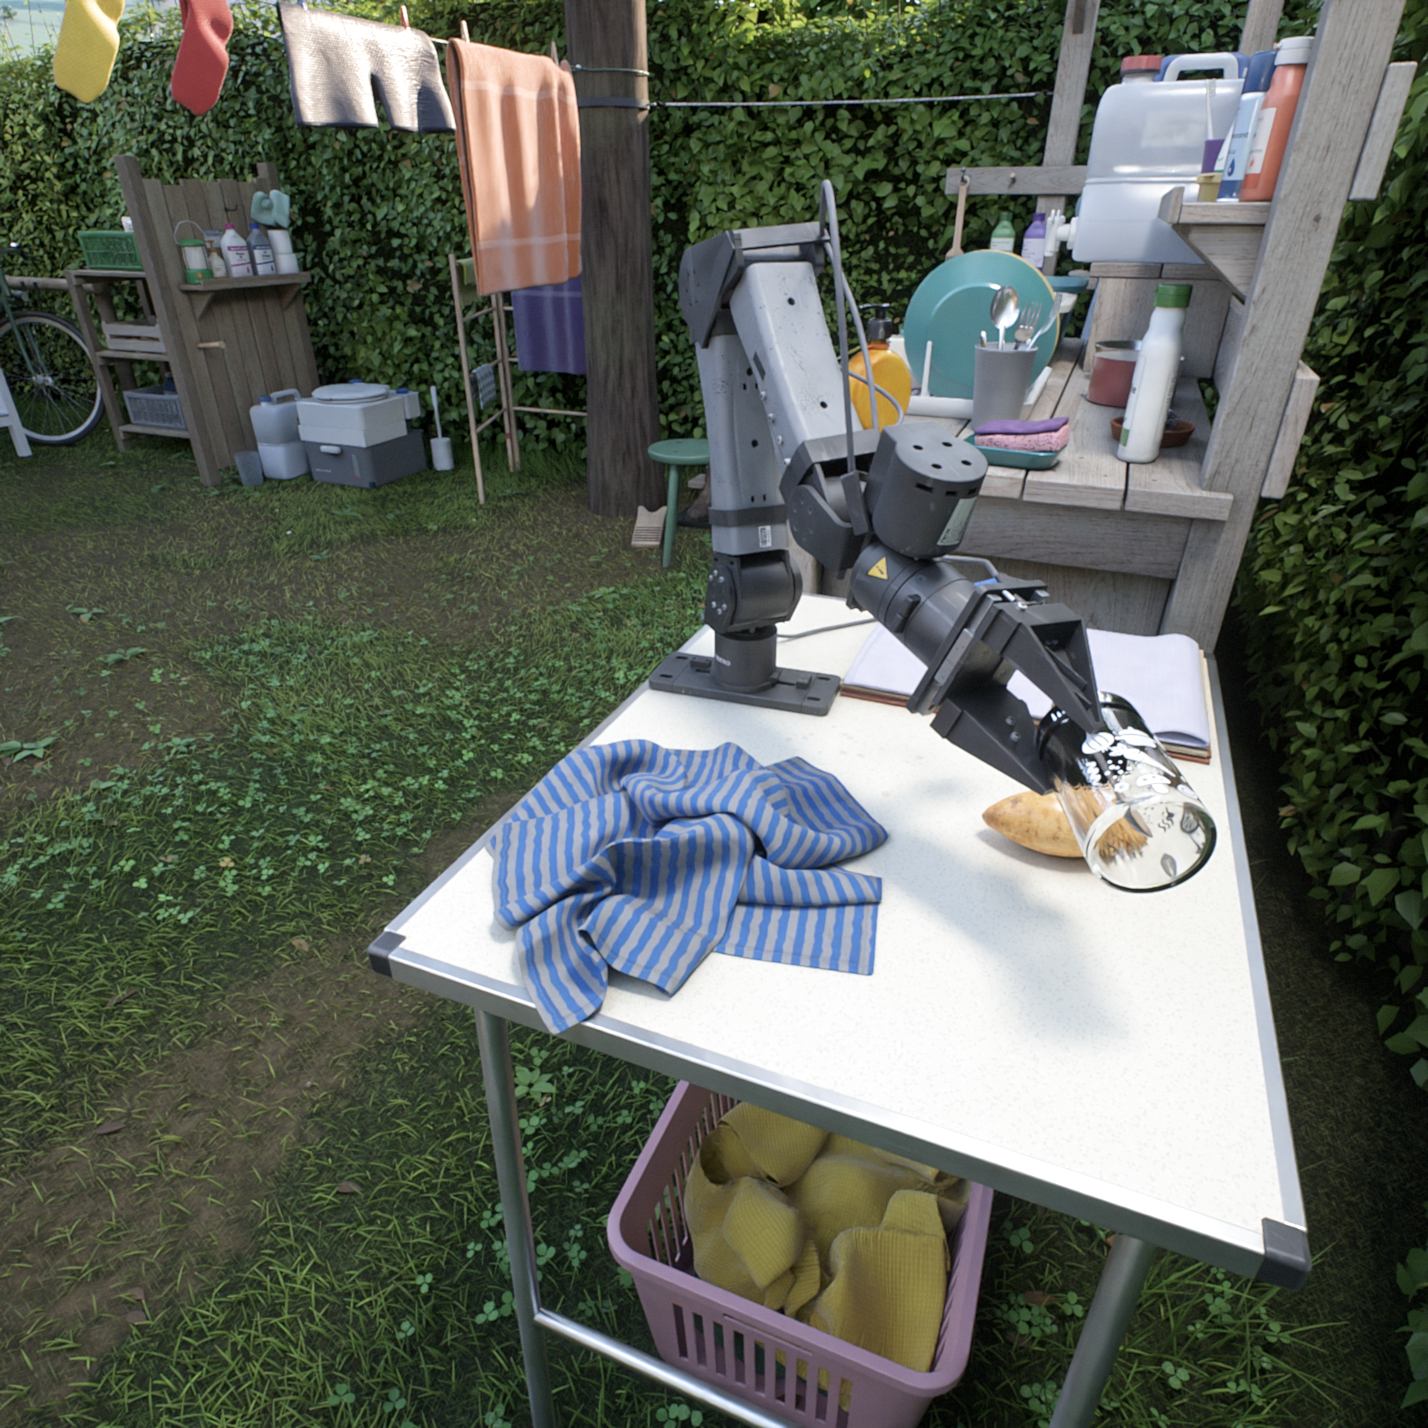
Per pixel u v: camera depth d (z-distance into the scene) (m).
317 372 5.071
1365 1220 1.173
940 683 0.591
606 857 0.617
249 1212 1.180
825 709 0.889
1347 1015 1.472
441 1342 1.045
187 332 4.004
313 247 4.656
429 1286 1.099
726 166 3.766
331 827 1.915
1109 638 1.005
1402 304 1.902
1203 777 0.798
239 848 1.852
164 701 2.405
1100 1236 1.102
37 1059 1.379
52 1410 0.986
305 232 4.695
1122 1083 0.519
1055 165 3.072
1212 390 3.457
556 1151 1.257
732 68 3.669
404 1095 1.336
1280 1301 1.086
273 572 3.212
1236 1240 0.439
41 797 2.012
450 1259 1.128
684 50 3.594
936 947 0.614
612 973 0.593
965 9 3.339
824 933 0.624
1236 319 1.563
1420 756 1.492
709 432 0.825
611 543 3.496
